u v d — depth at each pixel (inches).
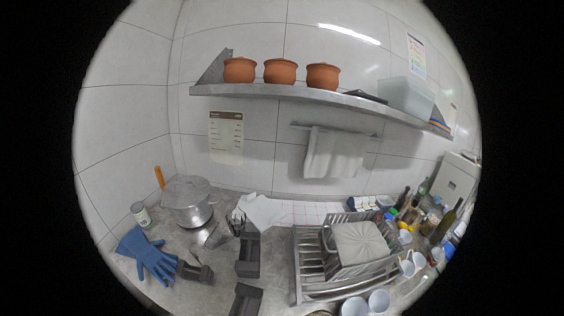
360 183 26.75
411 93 11.40
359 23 15.42
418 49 14.07
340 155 21.45
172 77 21.34
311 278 11.43
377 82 19.31
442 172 19.50
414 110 12.37
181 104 23.39
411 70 16.69
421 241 11.67
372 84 19.62
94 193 6.10
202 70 20.92
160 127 22.44
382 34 15.31
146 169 18.89
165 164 24.96
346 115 22.21
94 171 6.69
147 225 13.20
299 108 22.55
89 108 5.08
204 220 17.97
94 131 6.66
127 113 13.05
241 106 23.06
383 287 7.49
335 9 15.00
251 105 22.91
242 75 14.70
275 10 16.28
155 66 16.62
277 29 17.82
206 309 5.95
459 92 13.34
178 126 25.12
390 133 22.34
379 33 15.38
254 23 17.49
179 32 17.52
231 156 26.46
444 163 19.08
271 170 26.91
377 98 13.69
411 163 24.08
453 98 15.12
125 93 11.61
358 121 22.33
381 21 14.04
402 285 6.25
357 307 5.97
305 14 16.22
